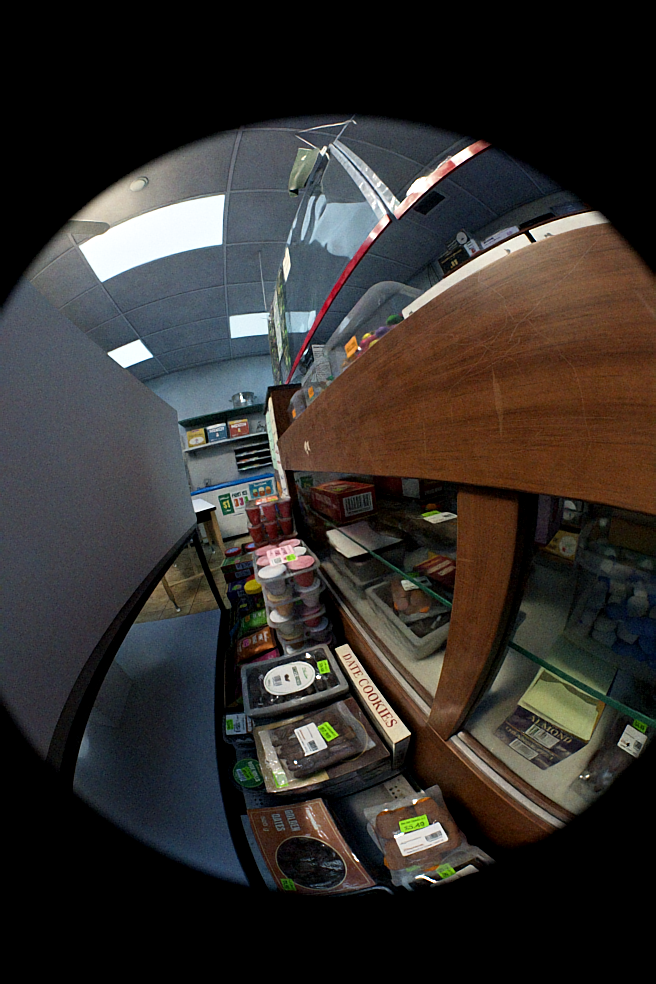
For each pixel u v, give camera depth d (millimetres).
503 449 79
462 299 65
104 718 231
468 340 74
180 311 1509
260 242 947
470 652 119
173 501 754
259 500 717
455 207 475
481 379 77
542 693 110
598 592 88
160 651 742
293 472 753
